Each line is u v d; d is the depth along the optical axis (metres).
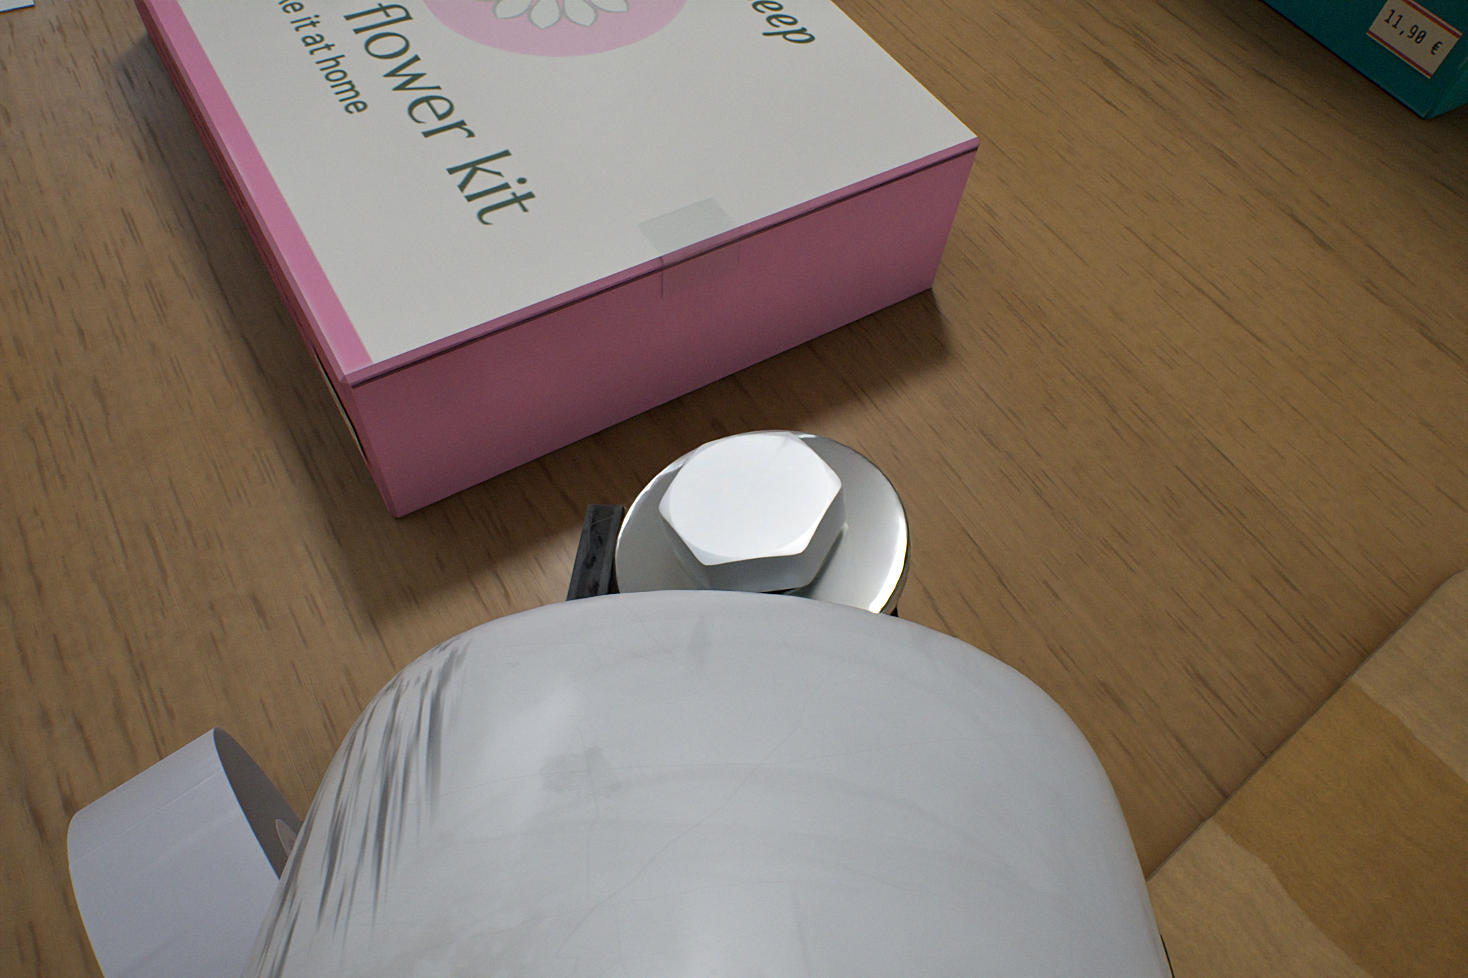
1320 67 0.349
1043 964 0.068
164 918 0.116
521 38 0.246
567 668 0.083
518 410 0.221
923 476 0.244
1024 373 0.264
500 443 0.226
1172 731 0.213
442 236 0.208
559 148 0.225
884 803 0.073
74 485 0.227
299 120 0.224
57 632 0.208
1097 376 0.265
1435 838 0.200
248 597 0.215
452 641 0.094
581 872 0.068
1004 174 0.307
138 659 0.206
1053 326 0.274
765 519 0.104
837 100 0.241
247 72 0.232
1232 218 0.303
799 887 0.067
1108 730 0.212
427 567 0.222
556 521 0.230
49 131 0.289
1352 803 0.203
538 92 0.235
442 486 0.227
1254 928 0.188
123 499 0.226
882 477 0.114
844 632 0.087
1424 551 0.242
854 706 0.079
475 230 0.210
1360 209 0.309
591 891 0.067
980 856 0.072
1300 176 0.316
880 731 0.078
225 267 0.265
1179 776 0.208
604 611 0.089
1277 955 0.186
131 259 0.265
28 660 0.204
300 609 0.214
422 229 0.209
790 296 0.244
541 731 0.078
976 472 0.246
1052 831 0.078
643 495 0.118
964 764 0.078
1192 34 0.355
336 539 0.224
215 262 0.266
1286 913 0.190
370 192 0.214
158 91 0.302
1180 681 0.219
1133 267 0.289
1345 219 0.306
